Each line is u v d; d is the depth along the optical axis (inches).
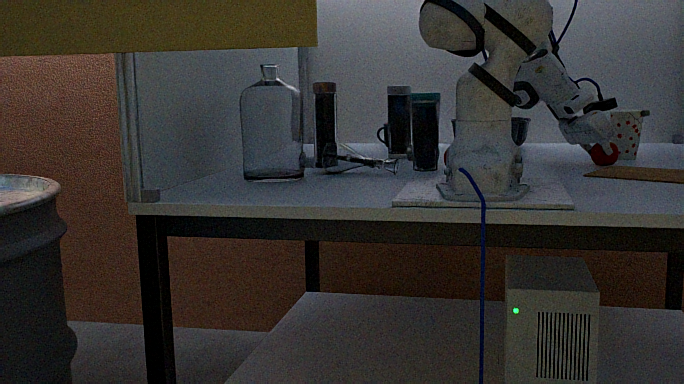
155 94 58.61
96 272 118.77
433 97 67.39
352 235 51.07
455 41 51.90
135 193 54.07
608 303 101.50
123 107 53.09
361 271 108.69
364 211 50.15
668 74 90.83
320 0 99.47
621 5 90.73
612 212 46.35
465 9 50.79
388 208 49.73
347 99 100.98
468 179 49.91
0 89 116.81
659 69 90.98
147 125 57.35
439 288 106.49
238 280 113.40
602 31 91.77
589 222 46.74
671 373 73.56
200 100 67.54
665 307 94.80
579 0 91.77
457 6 50.93
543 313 66.90
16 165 118.60
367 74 99.72
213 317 115.48
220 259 113.46
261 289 112.80
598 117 66.69
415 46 97.54
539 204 47.75
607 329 86.70
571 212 46.90
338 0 98.90
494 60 51.06
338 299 100.89
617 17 91.08
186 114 64.54
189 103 65.13
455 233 49.32
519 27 50.28
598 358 77.86
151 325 56.17
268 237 52.60
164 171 60.42
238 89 77.42
